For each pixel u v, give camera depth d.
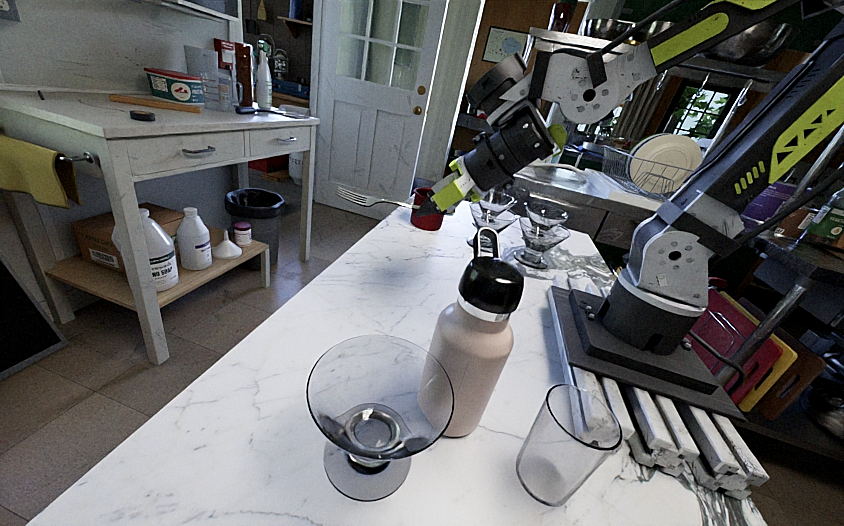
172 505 0.225
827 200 2.689
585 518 0.271
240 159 1.310
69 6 1.090
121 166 0.901
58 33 1.084
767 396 1.260
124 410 1.058
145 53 1.344
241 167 1.955
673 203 0.373
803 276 0.997
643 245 0.375
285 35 3.339
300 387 0.327
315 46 2.504
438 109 3.143
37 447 0.923
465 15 2.793
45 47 1.065
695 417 0.344
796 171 2.669
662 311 0.370
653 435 0.313
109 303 1.445
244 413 0.292
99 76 1.222
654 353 0.392
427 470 0.280
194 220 1.297
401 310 0.472
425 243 0.696
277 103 3.050
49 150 0.847
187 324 1.427
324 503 0.243
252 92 3.074
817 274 0.943
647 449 0.324
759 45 1.144
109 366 1.182
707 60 1.243
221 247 1.485
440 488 0.269
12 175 0.901
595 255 0.840
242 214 1.668
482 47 5.016
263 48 1.554
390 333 0.423
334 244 2.356
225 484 0.242
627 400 0.378
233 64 1.739
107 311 1.403
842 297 0.995
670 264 0.361
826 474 1.394
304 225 1.966
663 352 0.391
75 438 0.961
